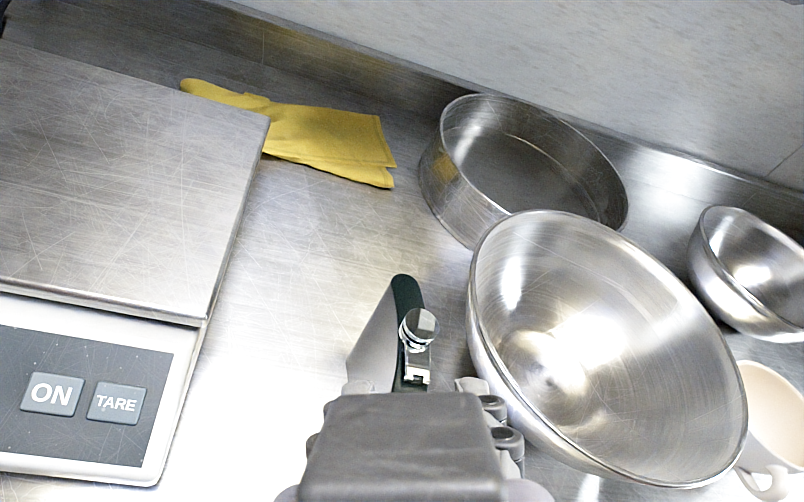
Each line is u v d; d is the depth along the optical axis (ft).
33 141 1.143
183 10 1.952
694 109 2.348
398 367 0.952
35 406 0.912
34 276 0.946
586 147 2.196
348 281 1.533
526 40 2.108
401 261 1.661
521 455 0.494
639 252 1.605
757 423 1.661
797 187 2.701
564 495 1.320
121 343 0.992
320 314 1.423
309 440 0.512
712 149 2.519
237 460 1.109
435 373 1.427
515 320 1.641
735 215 2.194
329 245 1.600
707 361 1.458
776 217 2.762
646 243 2.232
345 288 1.512
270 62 2.110
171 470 1.053
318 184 1.763
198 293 1.039
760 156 2.549
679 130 2.436
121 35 1.923
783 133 2.443
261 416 1.187
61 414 0.922
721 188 2.608
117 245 1.047
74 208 1.068
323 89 2.152
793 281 2.148
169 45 1.985
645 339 1.607
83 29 1.870
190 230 1.132
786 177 2.641
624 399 1.534
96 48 1.827
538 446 1.194
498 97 2.170
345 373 1.332
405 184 1.926
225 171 1.285
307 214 1.654
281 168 1.752
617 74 2.219
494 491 0.236
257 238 1.521
